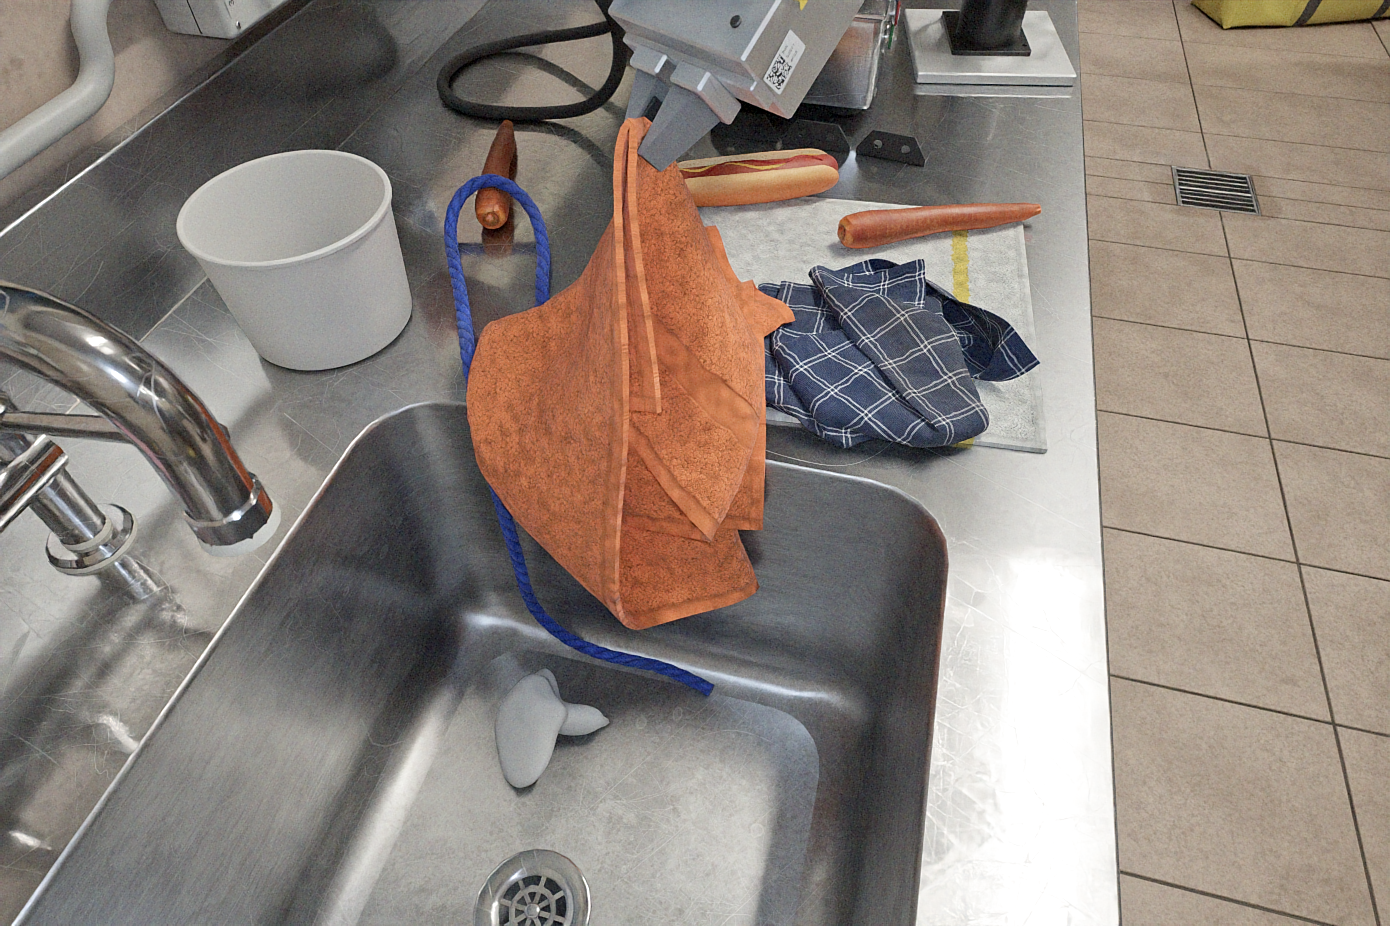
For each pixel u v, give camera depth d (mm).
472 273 694
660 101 457
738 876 630
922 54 907
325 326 590
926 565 543
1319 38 2910
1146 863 1223
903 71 908
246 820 531
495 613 764
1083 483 542
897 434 548
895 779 514
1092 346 625
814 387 567
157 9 630
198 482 260
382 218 582
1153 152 2457
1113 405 1810
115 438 414
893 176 776
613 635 748
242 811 526
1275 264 2112
